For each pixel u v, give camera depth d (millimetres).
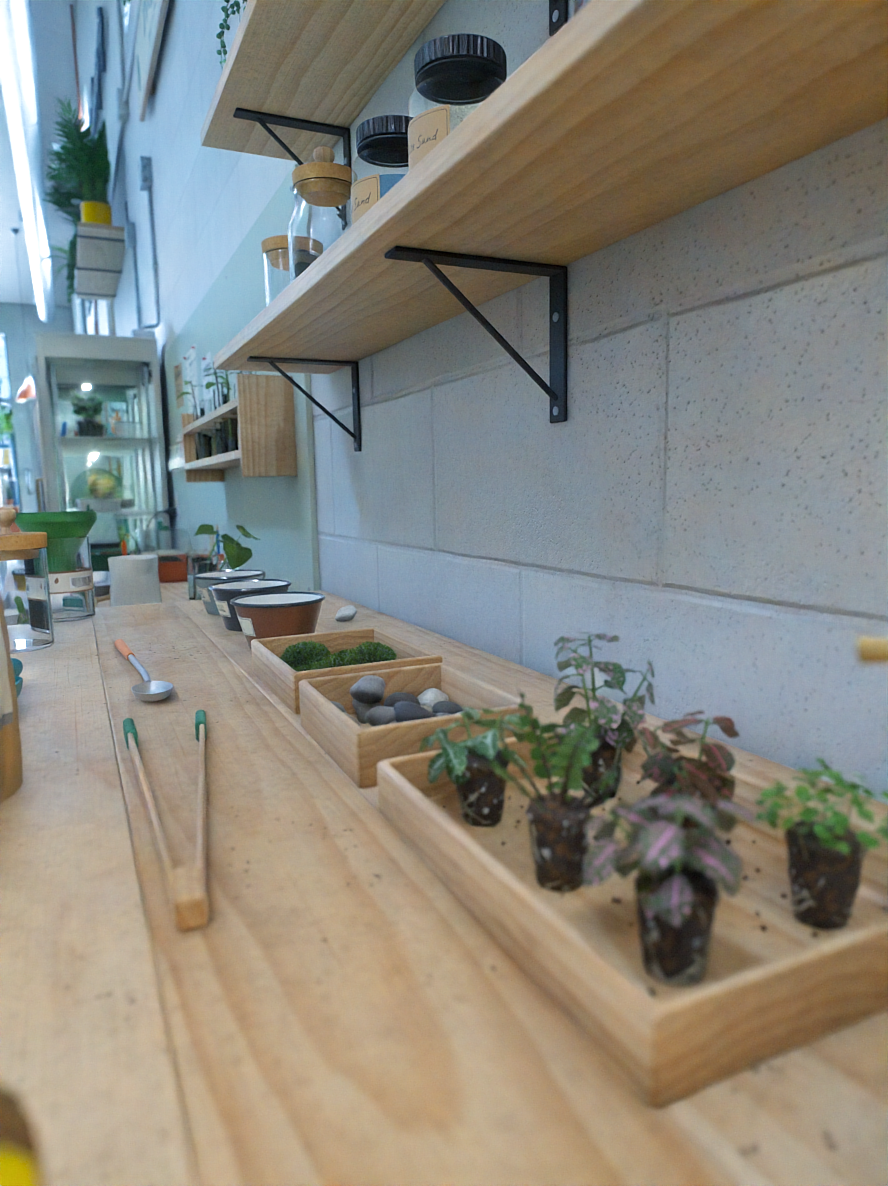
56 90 8273
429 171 482
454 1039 251
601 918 310
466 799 394
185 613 1146
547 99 378
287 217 1386
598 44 332
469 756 395
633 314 599
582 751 310
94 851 389
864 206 424
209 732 576
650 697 403
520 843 377
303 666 707
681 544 572
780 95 379
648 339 586
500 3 733
